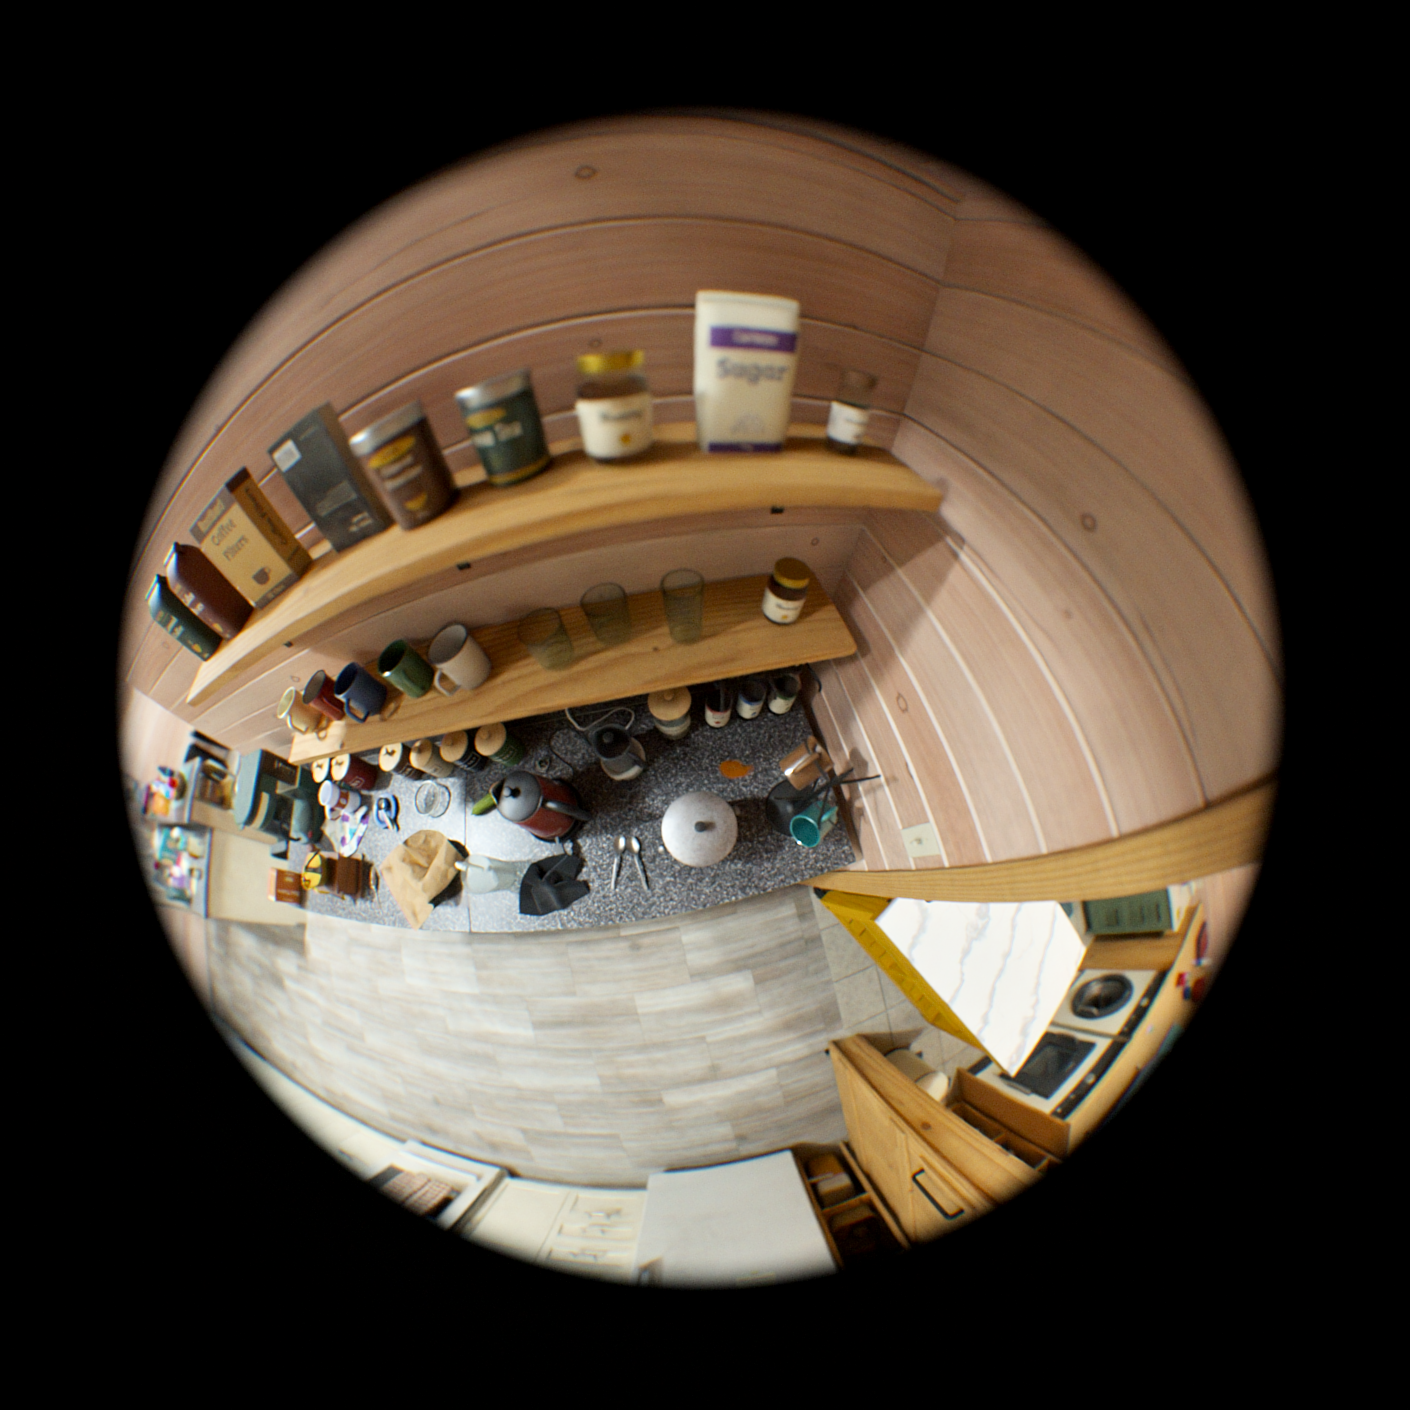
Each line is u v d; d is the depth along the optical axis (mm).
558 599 600
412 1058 803
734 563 628
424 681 505
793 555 638
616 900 725
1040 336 110
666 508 273
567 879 729
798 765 606
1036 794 306
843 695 828
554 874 723
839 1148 685
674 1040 1118
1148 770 144
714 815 689
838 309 235
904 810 626
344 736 467
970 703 422
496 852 762
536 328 214
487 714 503
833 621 609
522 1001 1158
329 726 475
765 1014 1189
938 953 718
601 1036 1107
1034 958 633
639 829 815
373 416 207
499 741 792
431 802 813
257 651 198
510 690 526
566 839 780
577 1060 1020
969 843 437
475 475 311
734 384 237
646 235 141
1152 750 140
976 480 306
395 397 205
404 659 448
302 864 622
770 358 215
